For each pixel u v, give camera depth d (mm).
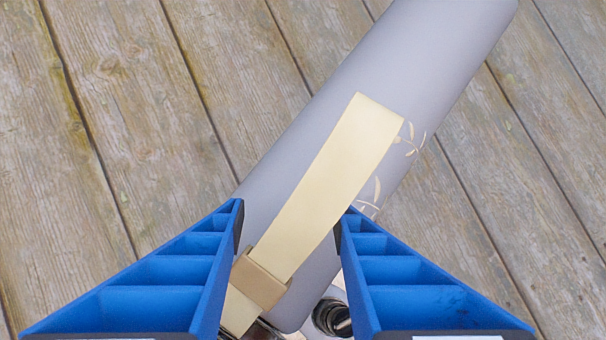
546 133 445
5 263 326
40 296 324
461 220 401
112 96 375
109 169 358
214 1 419
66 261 333
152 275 107
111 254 340
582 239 418
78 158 356
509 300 388
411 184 402
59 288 327
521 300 390
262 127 392
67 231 339
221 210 139
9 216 335
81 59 379
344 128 111
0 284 321
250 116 393
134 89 380
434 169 411
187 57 398
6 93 360
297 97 406
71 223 341
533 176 428
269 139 390
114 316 94
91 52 383
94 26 390
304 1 437
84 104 369
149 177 362
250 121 391
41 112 361
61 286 328
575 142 448
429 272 107
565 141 446
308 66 417
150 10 404
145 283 106
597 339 393
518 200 418
